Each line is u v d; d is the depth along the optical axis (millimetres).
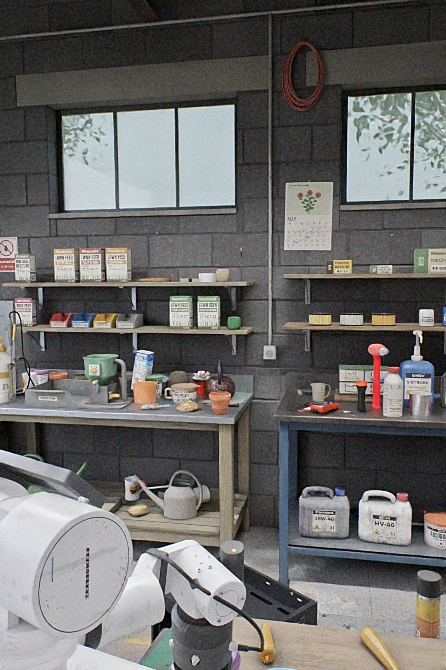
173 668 839
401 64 3184
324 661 1148
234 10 3330
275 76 3321
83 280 3432
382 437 3413
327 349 3419
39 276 3733
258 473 3577
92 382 3135
